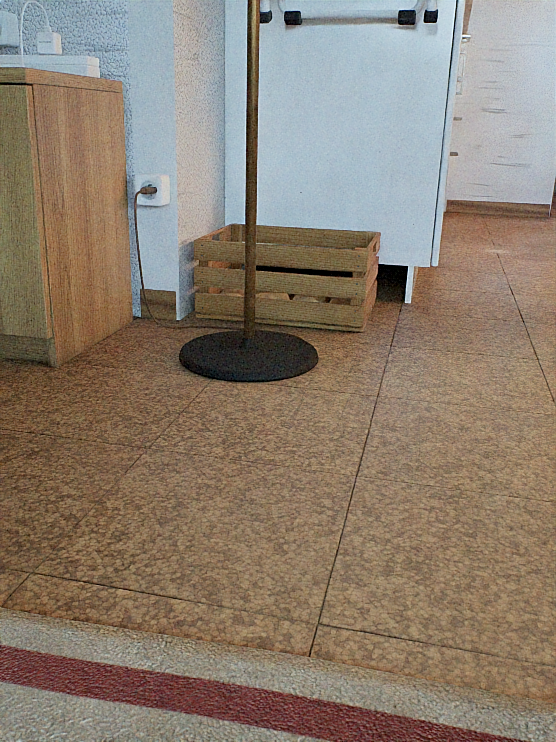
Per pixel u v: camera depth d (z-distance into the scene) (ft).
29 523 2.641
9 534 2.568
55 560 2.425
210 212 5.829
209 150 5.651
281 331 5.153
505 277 7.244
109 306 4.896
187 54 4.985
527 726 1.781
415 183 5.749
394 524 2.698
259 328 5.216
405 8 5.362
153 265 5.273
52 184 4.028
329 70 5.626
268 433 3.461
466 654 2.043
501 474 3.113
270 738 1.725
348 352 4.720
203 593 2.276
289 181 5.979
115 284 4.954
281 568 2.414
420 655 2.034
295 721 1.776
